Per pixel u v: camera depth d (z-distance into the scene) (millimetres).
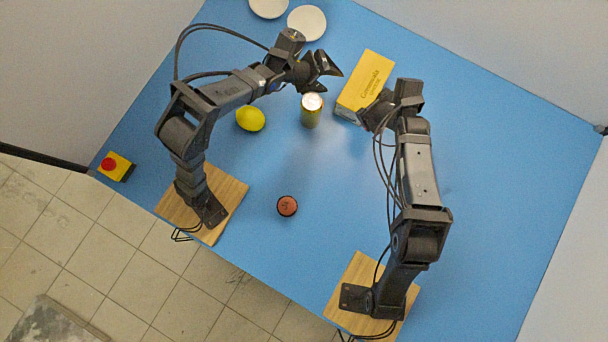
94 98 865
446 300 915
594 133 1000
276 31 1059
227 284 1737
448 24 956
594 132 1001
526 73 965
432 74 1033
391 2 995
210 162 982
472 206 961
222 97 602
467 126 1004
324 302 913
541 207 961
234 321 1705
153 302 1720
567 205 962
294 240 943
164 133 577
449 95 1021
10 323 1701
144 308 1715
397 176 595
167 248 1769
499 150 991
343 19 1067
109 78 876
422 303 913
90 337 1615
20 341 1611
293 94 1021
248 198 964
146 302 1720
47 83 720
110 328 1698
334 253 936
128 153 987
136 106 1013
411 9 979
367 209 959
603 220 841
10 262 1755
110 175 920
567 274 855
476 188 970
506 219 954
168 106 570
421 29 1029
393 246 618
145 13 871
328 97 1019
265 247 939
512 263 932
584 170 980
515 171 979
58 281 1738
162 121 576
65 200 1814
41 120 755
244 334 1694
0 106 654
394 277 667
